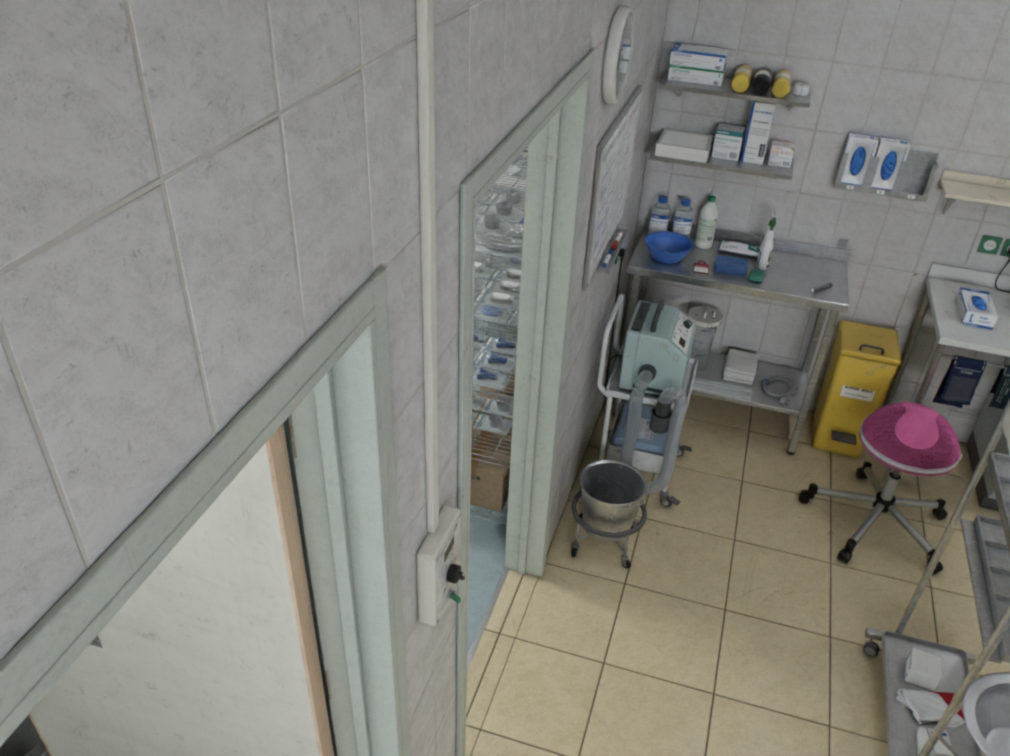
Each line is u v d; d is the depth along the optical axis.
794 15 3.530
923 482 4.119
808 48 3.583
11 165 0.579
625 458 3.853
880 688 3.144
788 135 3.808
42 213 0.614
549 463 3.159
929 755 2.757
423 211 1.341
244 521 1.490
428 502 1.718
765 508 3.925
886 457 3.460
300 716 1.825
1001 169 3.612
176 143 0.743
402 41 1.147
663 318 3.613
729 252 4.073
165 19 0.695
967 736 2.841
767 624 3.372
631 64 3.051
